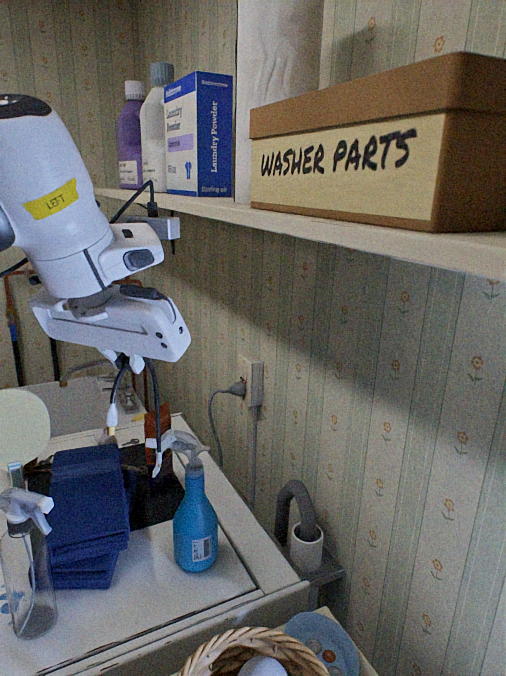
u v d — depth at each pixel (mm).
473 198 331
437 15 553
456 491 615
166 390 1907
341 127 400
